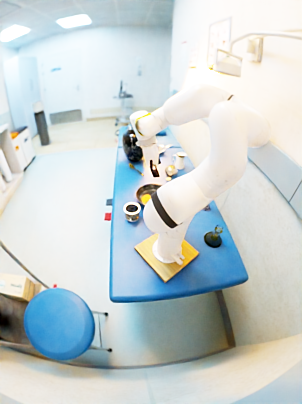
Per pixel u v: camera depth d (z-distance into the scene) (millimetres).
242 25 422
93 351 770
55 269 1194
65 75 3121
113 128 3579
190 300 1068
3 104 1701
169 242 573
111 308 1016
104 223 1581
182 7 942
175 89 1841
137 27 2437
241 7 329
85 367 616
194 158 1527
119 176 1108
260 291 631
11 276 707
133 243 738
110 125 3758
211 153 293
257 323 587
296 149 431
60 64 2870
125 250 710
